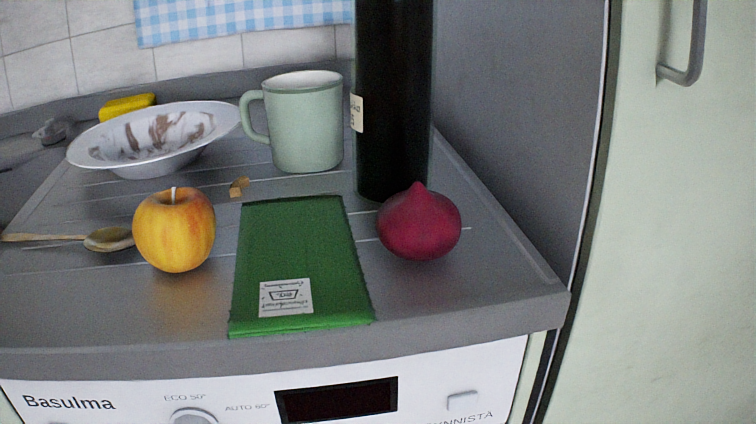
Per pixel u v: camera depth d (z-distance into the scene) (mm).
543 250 412
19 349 279
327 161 511
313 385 347
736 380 497
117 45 730
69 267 371
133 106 702
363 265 369
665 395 459
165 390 331
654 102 286
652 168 310
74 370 291
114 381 322
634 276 355
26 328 302
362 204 452
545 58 364
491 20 455
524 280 344
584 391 415
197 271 368
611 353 396
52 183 533
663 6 255
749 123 307
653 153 305
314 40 787
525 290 329
